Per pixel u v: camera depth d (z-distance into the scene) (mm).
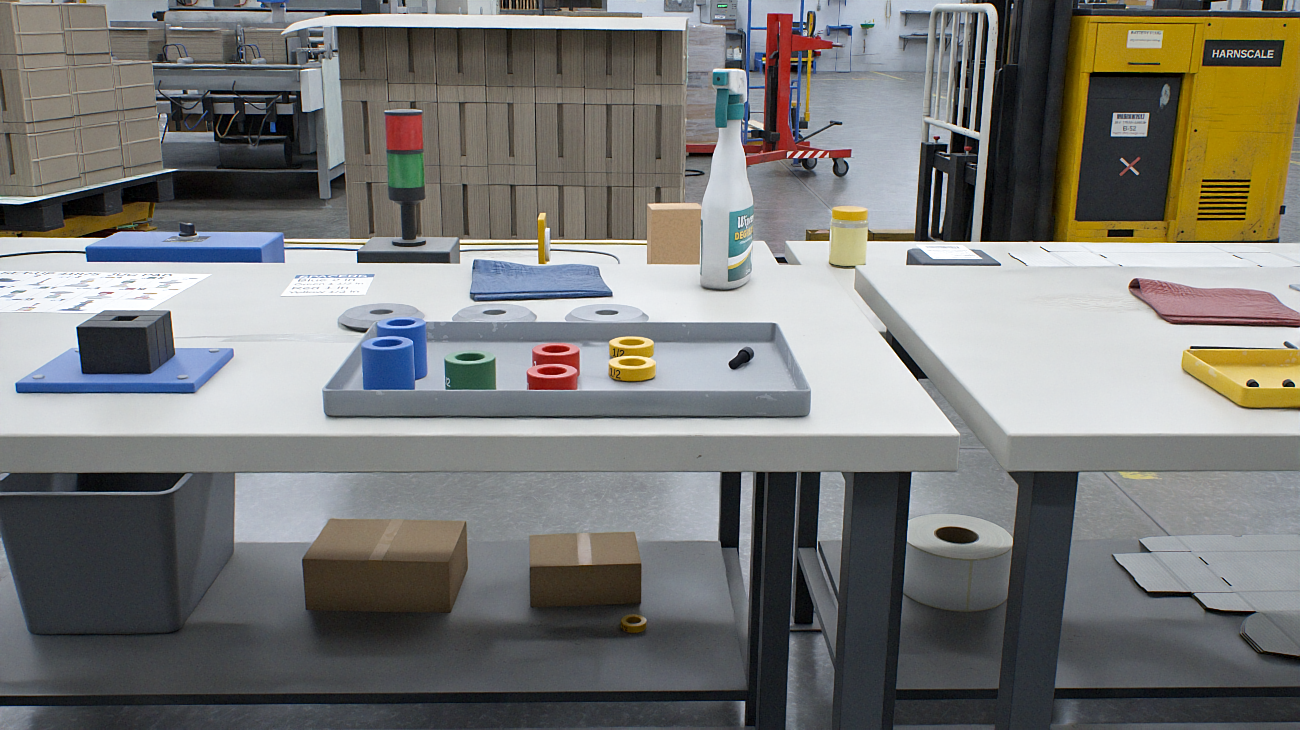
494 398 1050
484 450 1020
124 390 1110
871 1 24924
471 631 2125
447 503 3181
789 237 6913
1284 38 5212
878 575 1107
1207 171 5349
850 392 1136
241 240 1882
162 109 7299
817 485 2481
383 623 2149
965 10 5508
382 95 5201
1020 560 1122
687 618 2178
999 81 5516
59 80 5543
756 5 24878
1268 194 5400
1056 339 1327
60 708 2242
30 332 1311
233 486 2372
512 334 1279
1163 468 1043
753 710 1961
